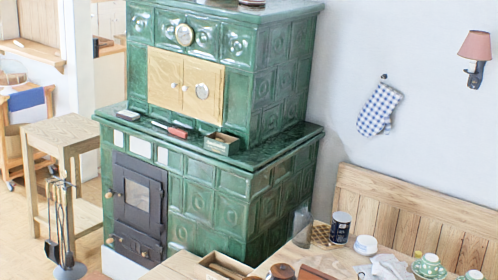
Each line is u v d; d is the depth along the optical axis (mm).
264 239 2834
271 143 2746
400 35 2659
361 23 2751
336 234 2461
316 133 2957
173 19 2680
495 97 2496
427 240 2819
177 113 2833
